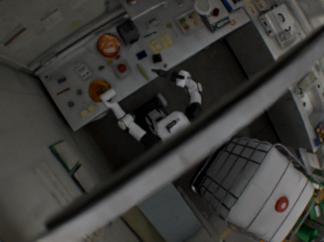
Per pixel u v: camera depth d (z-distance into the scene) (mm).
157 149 517
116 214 455
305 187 2117
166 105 2832
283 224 2088
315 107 2578
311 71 2333
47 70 1837
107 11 1588
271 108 2913
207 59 3034
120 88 1963
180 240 1700
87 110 1909
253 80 555
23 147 995
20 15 937
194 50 2068
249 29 2349
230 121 491
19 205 686
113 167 2828
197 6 1746
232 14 2125
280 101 2628
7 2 741
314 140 2360
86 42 1884
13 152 874
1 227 496
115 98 1959
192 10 2033
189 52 2060
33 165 990
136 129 1622
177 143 523
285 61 571
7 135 901
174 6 2014
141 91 2893
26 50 1337
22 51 1307
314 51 536
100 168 2204
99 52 1914
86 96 1913
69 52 1841
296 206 2108
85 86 1907
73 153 1636
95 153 2413
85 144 2246
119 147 2875
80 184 1374
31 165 971
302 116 2346
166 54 2022
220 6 1998
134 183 459
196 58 3005
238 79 3133
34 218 725
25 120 1198
